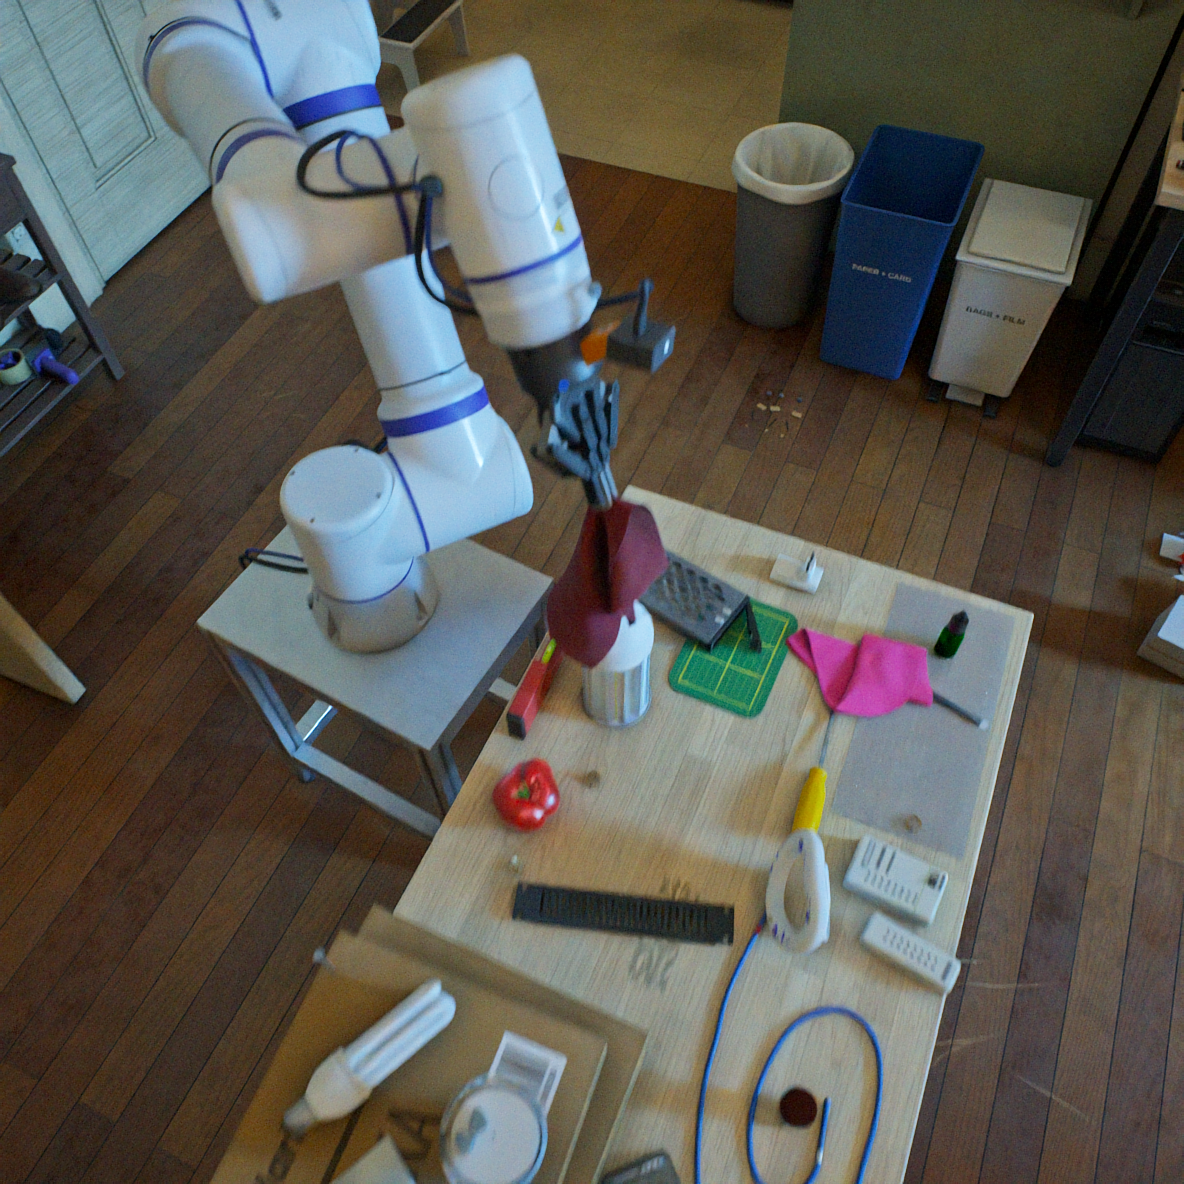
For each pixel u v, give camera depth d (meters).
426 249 0.791
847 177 2.479
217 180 0.890
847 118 2.689
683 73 3.636
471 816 1.242
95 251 2.973
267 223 0.791
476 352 2.818
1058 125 2.482
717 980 1.120
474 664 1.539
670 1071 1.068
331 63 1.230
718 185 3.233
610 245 3.075
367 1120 0.914
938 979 1.087
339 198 0.762
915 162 2.547
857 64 2.571
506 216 0.740
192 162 3.212
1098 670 2.166
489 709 2.164
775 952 1.135
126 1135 1.714
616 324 0.810
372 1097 0.925
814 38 2.566
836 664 1.340
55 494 2.566
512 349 0.819
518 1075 0.930
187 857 1.996
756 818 1.227
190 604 2.352
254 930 1.908
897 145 2.534
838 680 1.328
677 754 1.280
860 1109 1.041
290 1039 0.956
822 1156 1.018
